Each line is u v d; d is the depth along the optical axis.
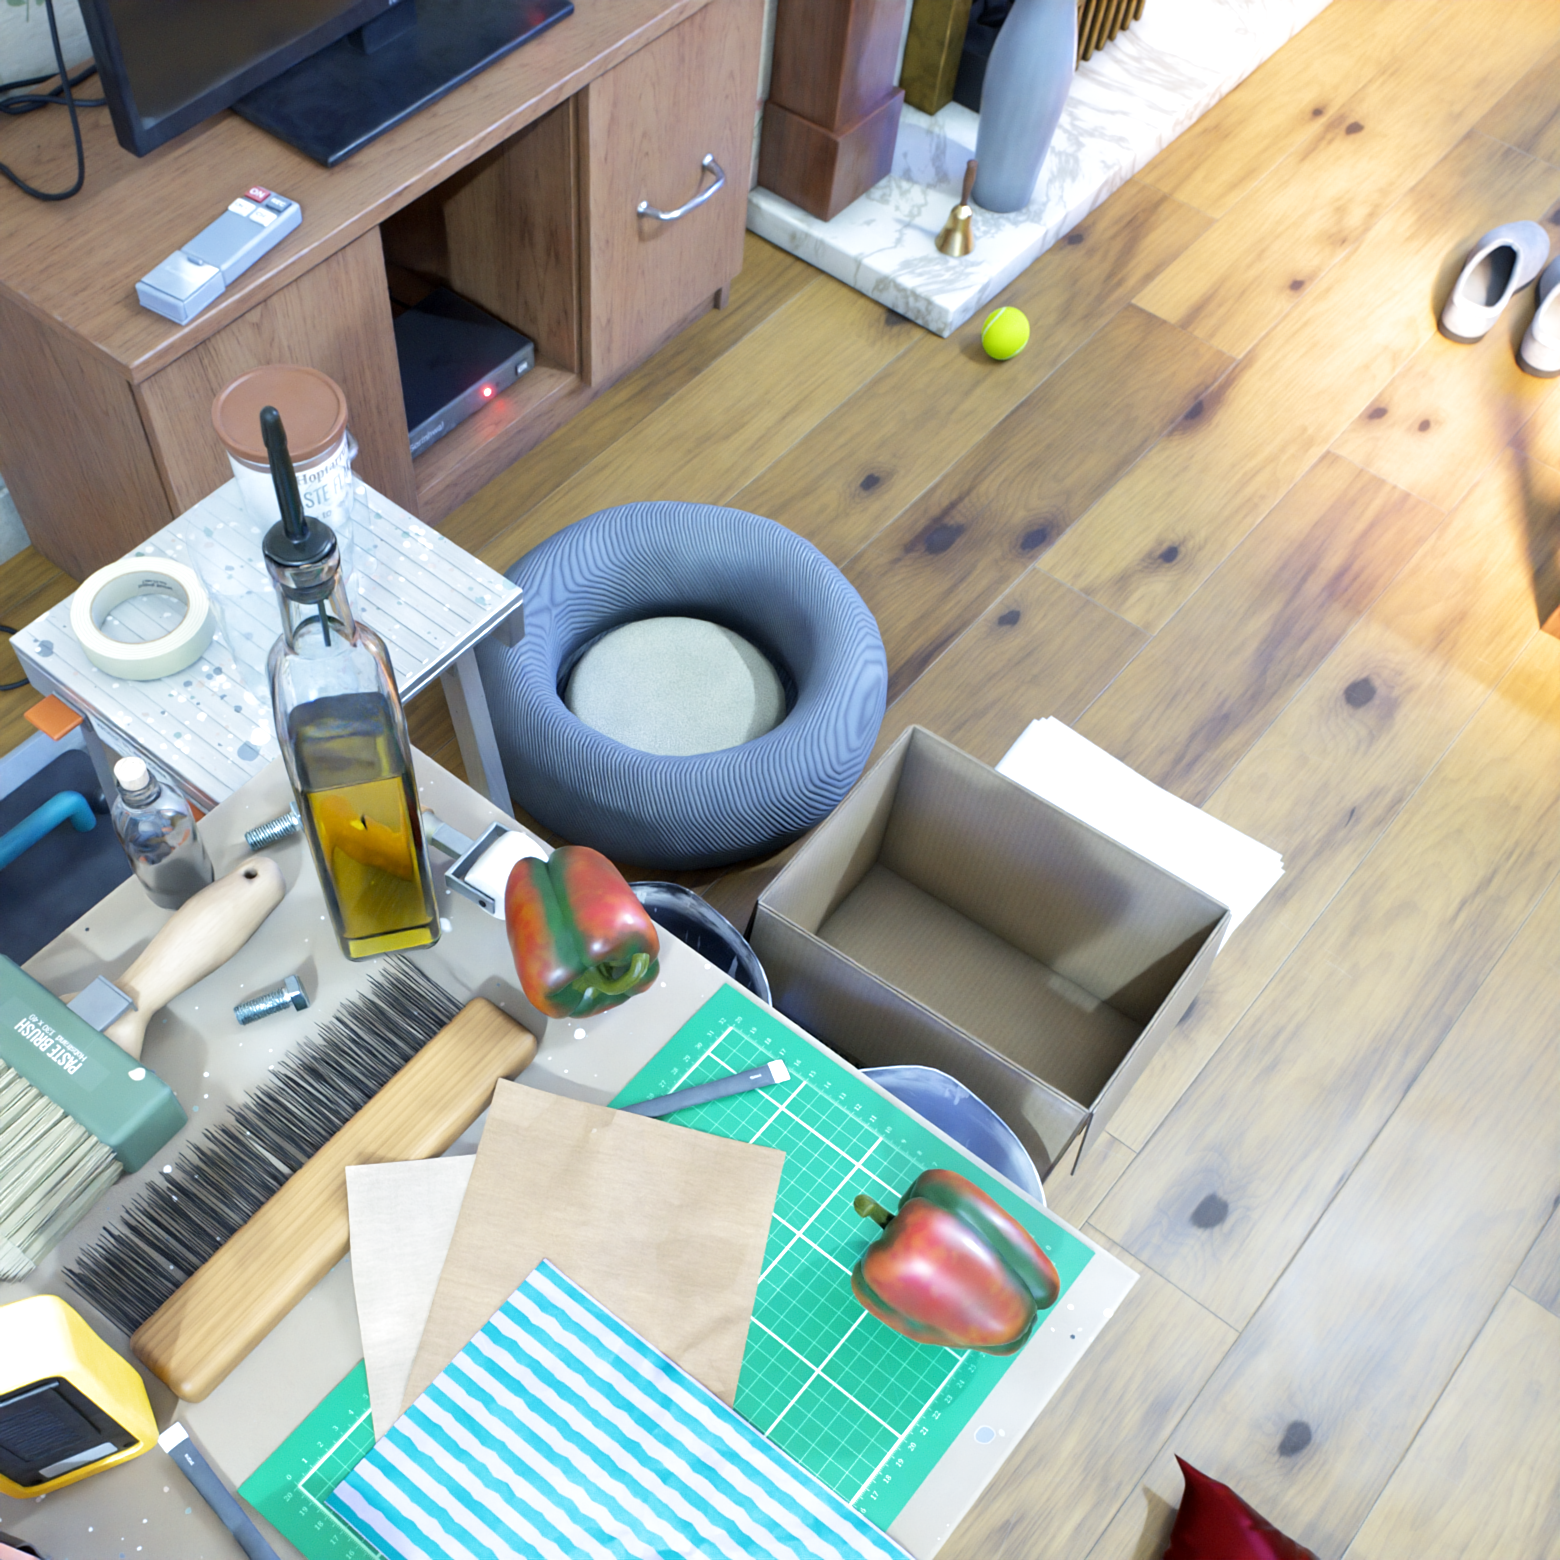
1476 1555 1.422
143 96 1.384
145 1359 0.693
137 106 1.385
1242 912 1.734
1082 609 1.934
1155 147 2.329
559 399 2.012
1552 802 1.818
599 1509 0.684
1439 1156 1.605
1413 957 1.715
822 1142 0.772
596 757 1.613
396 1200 0.734
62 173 1.508
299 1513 0.683
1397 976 1.703
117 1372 0.647
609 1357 0.715
